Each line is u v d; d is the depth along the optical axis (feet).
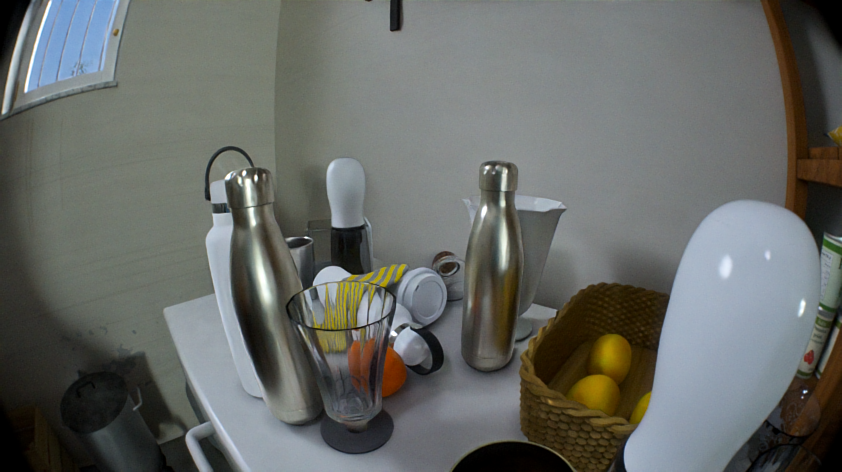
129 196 2.640
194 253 3.422
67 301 1.992
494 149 2.109
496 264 1.135
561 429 0.743
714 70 1.090
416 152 2.539
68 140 1.807
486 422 1.007
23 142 1.157
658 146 1.439
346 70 2.883
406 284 1.565
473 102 2.128
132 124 2.492
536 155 1.931
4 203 0.999
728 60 1.003
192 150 3.190
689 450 0.241
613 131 1.591
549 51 1.706
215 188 0.919
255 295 0.804
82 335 2.152
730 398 0.197
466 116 2.188
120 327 2.632
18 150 1.103
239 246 0.797
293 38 3.413
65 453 1.259
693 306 0.263
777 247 0.175
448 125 2.298
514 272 1.154
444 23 2.112
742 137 1.080
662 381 0.306
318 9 3.011
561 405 0.707
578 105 1.687
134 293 2.798
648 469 0.296
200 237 3.464
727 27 0.922
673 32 1.183
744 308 0.197
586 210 1.797
